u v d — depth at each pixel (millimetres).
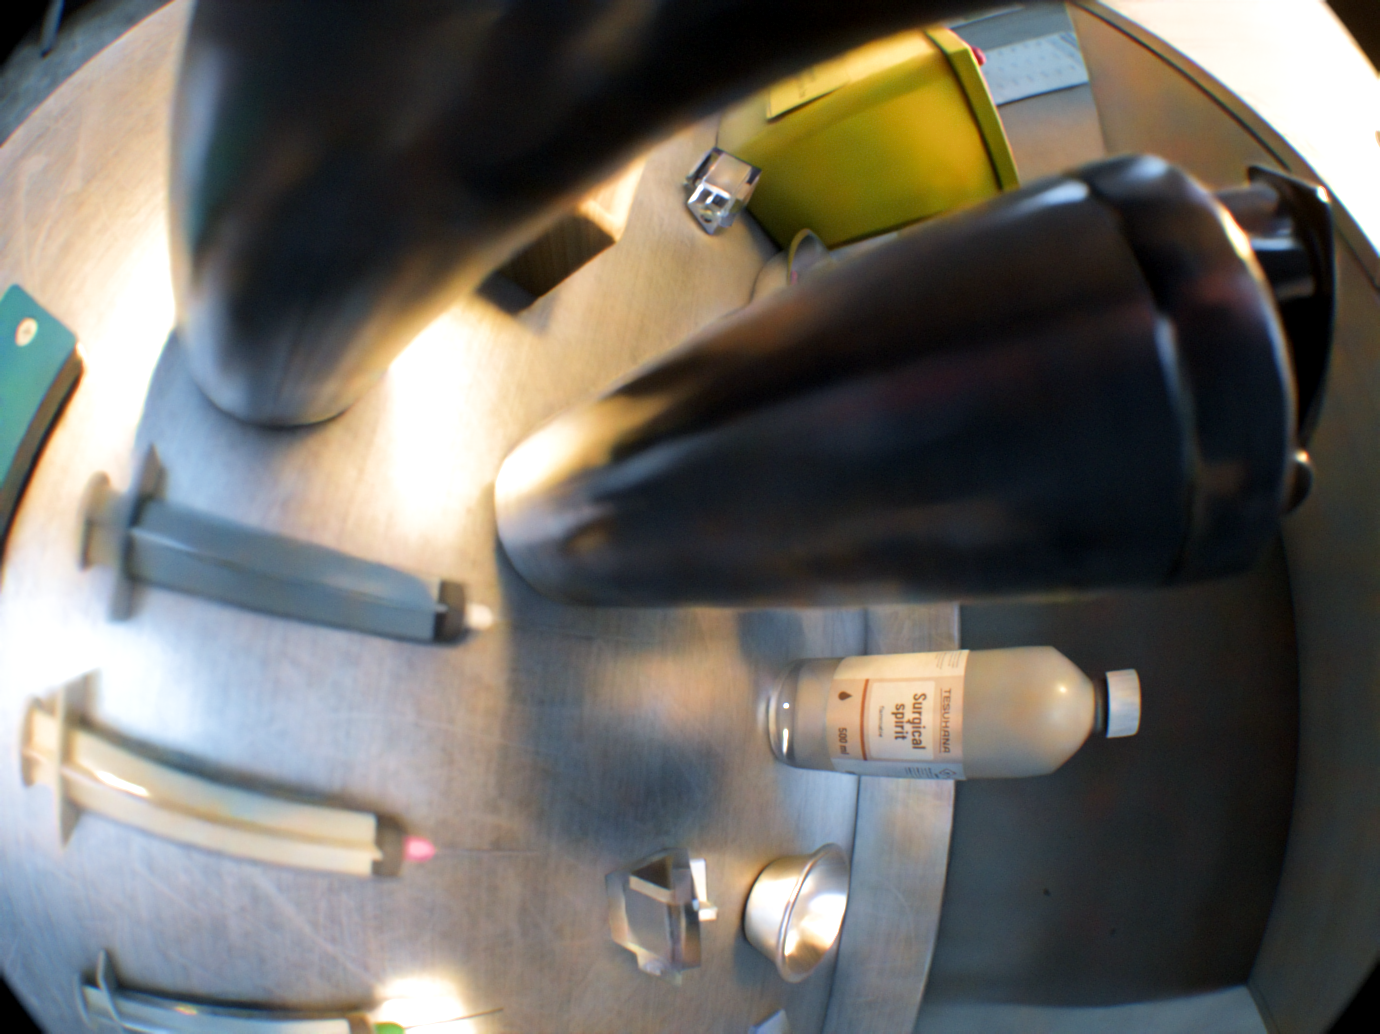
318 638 108
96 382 62
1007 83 457
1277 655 174
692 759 213
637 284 238
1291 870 89
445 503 146
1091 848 229
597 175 53
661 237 262
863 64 248
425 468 142
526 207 54
